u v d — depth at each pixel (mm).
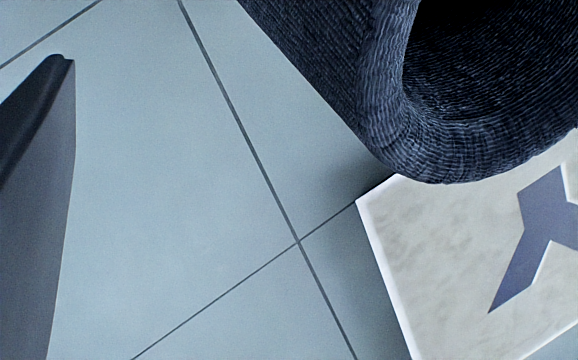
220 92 343
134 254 361
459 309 425
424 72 261
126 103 331
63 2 305
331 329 422
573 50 258
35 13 303
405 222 388
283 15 241
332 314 416
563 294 448
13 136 155
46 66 170
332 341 426
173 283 375
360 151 382
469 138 251
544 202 412
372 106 229
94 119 329
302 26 236
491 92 259
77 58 316
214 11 328
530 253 425
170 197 356
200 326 391
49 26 307
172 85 334
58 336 365
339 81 233
